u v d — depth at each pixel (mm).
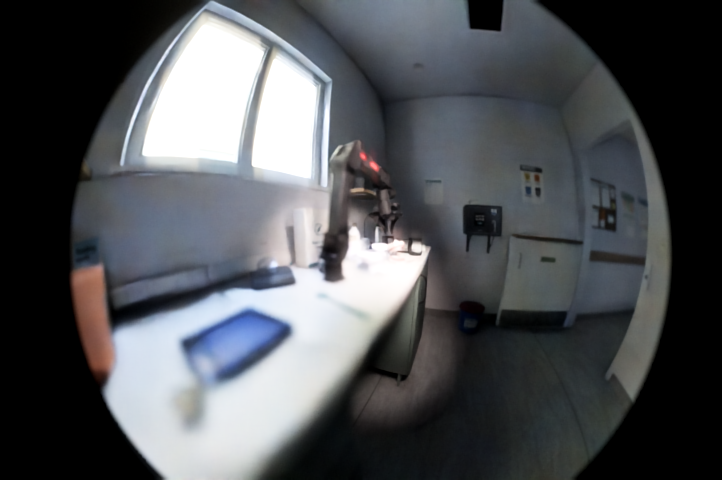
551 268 1221
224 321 242
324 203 989
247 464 50
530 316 1376
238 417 93
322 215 724
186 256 352
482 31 424
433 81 1257
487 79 992
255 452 64
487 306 1728
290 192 746
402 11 436
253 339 212
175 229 312
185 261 349
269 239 666
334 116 958
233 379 138
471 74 1002
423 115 1644
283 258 726
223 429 73
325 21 519
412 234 1972
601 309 935
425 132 1686
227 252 494
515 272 1427
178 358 129
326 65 757
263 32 304
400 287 468
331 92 877
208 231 420
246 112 489
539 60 412
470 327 1546
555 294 1212
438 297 1960
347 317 316
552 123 970
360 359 222
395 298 398
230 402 106
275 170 716
